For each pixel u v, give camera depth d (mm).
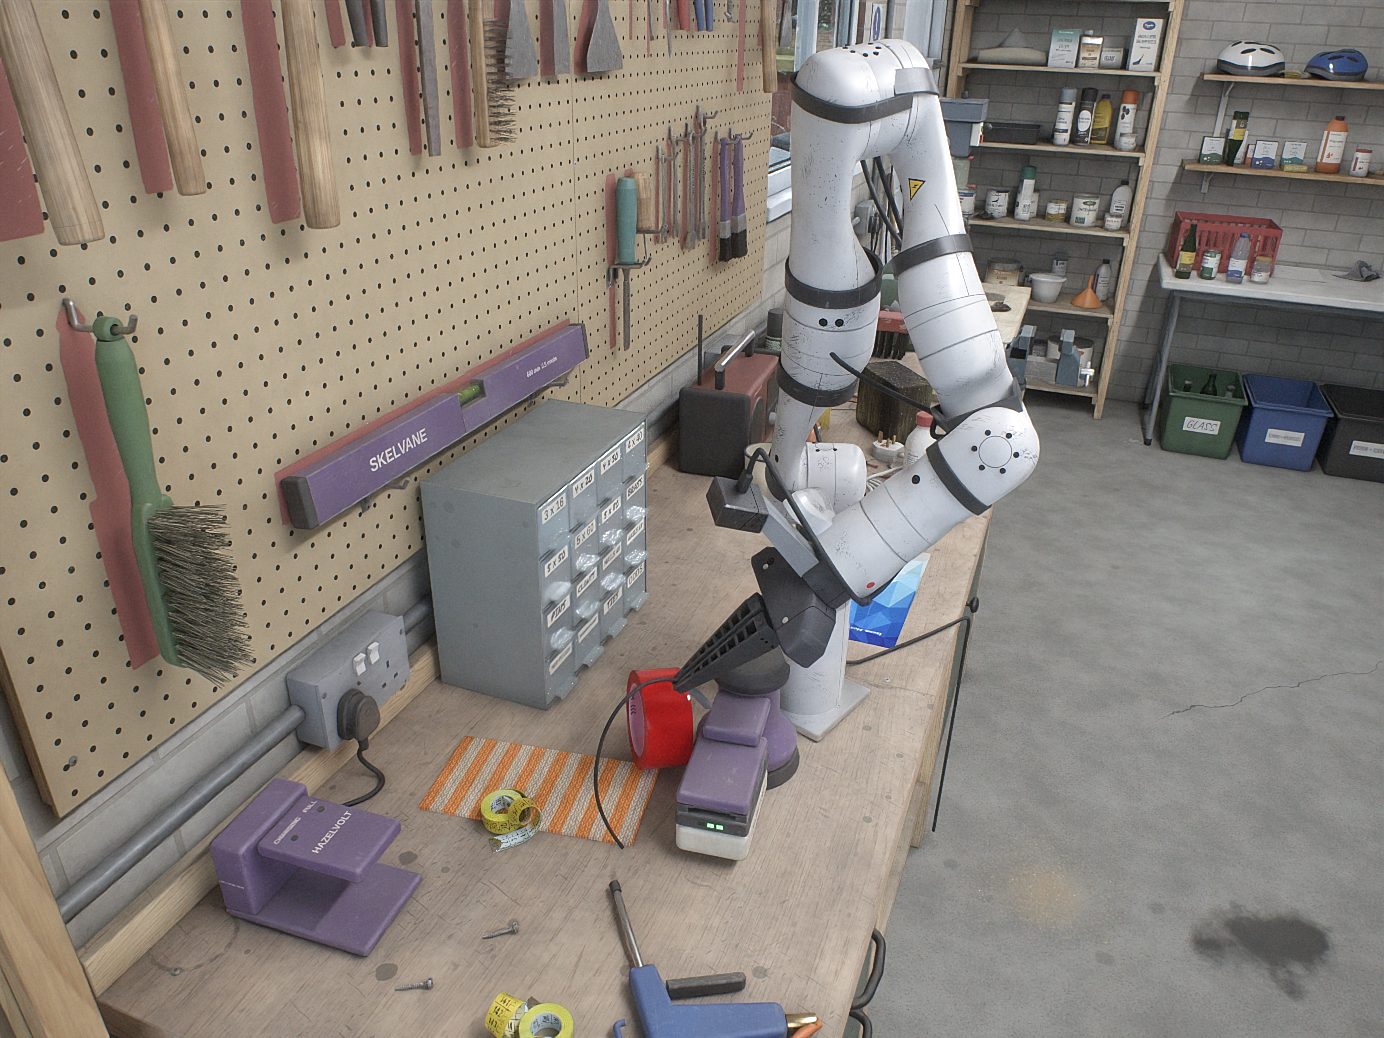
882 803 1101
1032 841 2297
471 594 1201
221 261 843
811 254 910
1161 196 4601
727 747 1036
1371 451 4133
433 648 1274
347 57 937
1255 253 4555
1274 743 2625
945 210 837
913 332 854
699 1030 823
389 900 948
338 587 1068
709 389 1825
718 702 1074
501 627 1206
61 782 783
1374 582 3410
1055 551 3572
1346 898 2150
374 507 1103
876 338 2560
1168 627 3131
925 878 2193
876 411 2049
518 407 1361
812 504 886
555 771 1132
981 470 822
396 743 1175
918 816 2235
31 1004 678
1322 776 2509
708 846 996
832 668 1202
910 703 1264
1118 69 4281
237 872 903
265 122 858
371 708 1084
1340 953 2018
